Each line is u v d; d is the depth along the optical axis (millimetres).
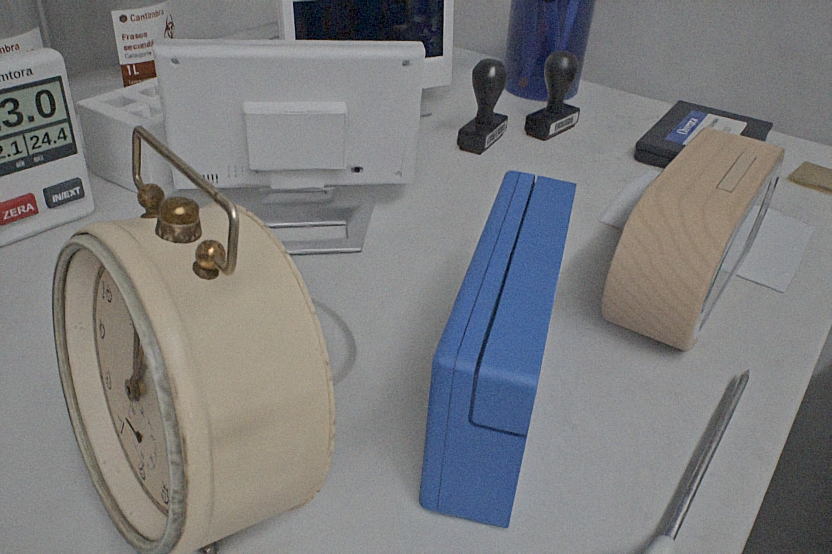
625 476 300
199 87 395
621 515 283
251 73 394
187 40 389
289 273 223
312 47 395
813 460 768
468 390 239
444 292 401
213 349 199
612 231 468
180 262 209
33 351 341
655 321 343
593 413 329
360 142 432
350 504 280
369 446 305
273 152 416
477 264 283
